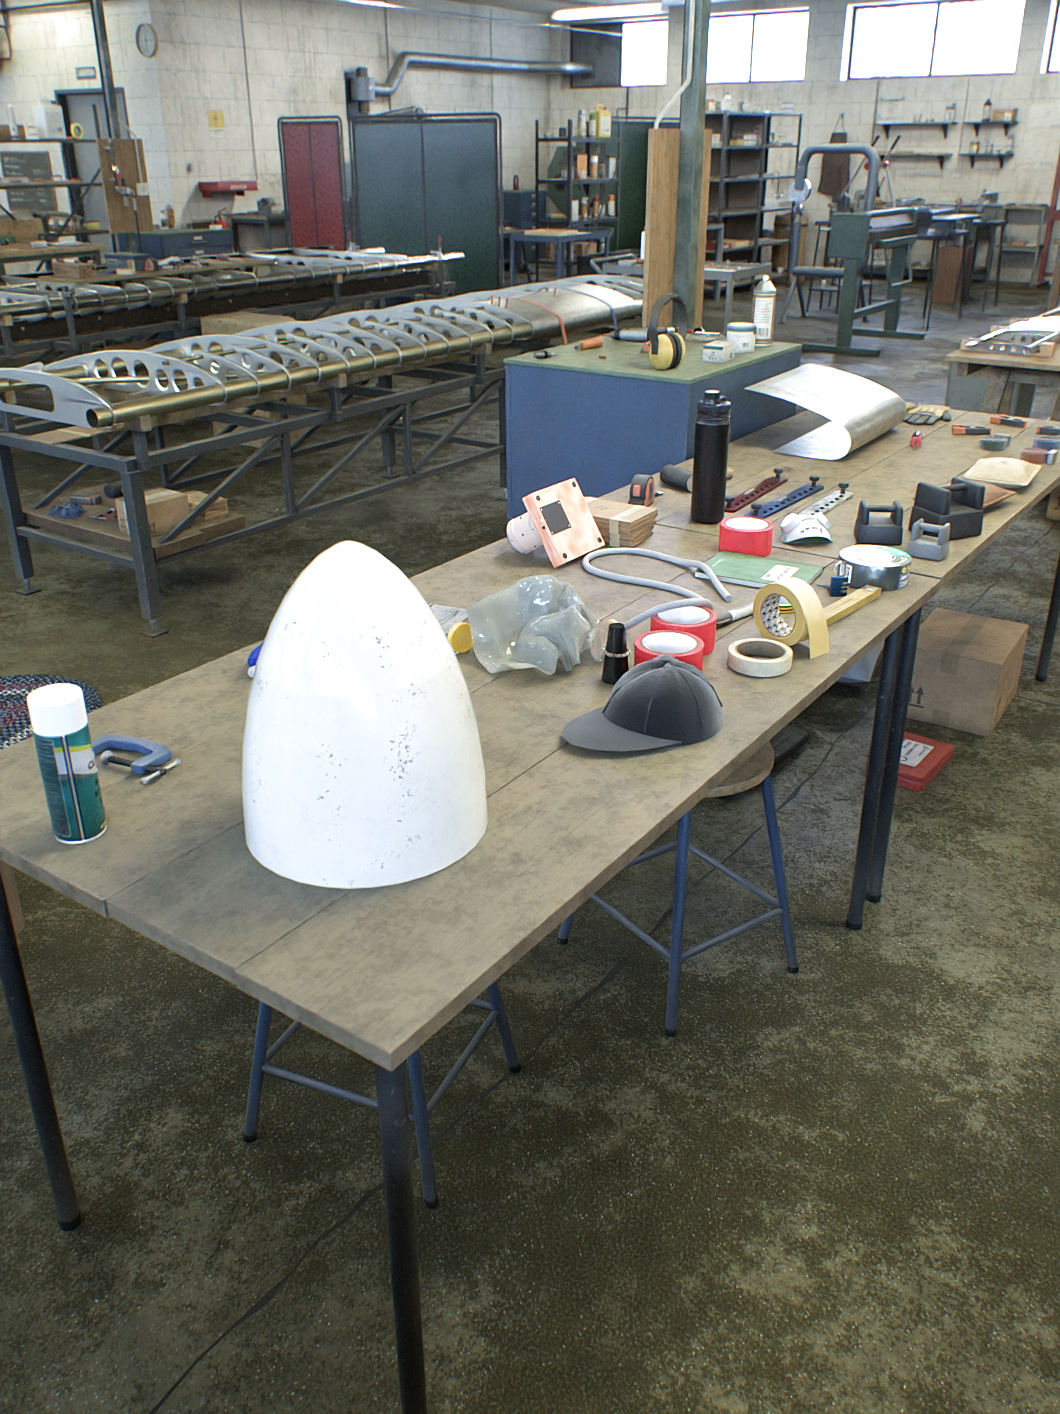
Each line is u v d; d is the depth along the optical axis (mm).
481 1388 1637
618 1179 1966
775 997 2382
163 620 4280
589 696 1796
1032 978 2433
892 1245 1846
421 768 1315
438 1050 2247
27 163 13549
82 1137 2053
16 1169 1990
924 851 2869
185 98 12244
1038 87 13558
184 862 1386
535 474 3480
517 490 3539
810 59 14873
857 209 11848
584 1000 2376
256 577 4700
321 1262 1822
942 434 3389
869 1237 1860
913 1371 1657
